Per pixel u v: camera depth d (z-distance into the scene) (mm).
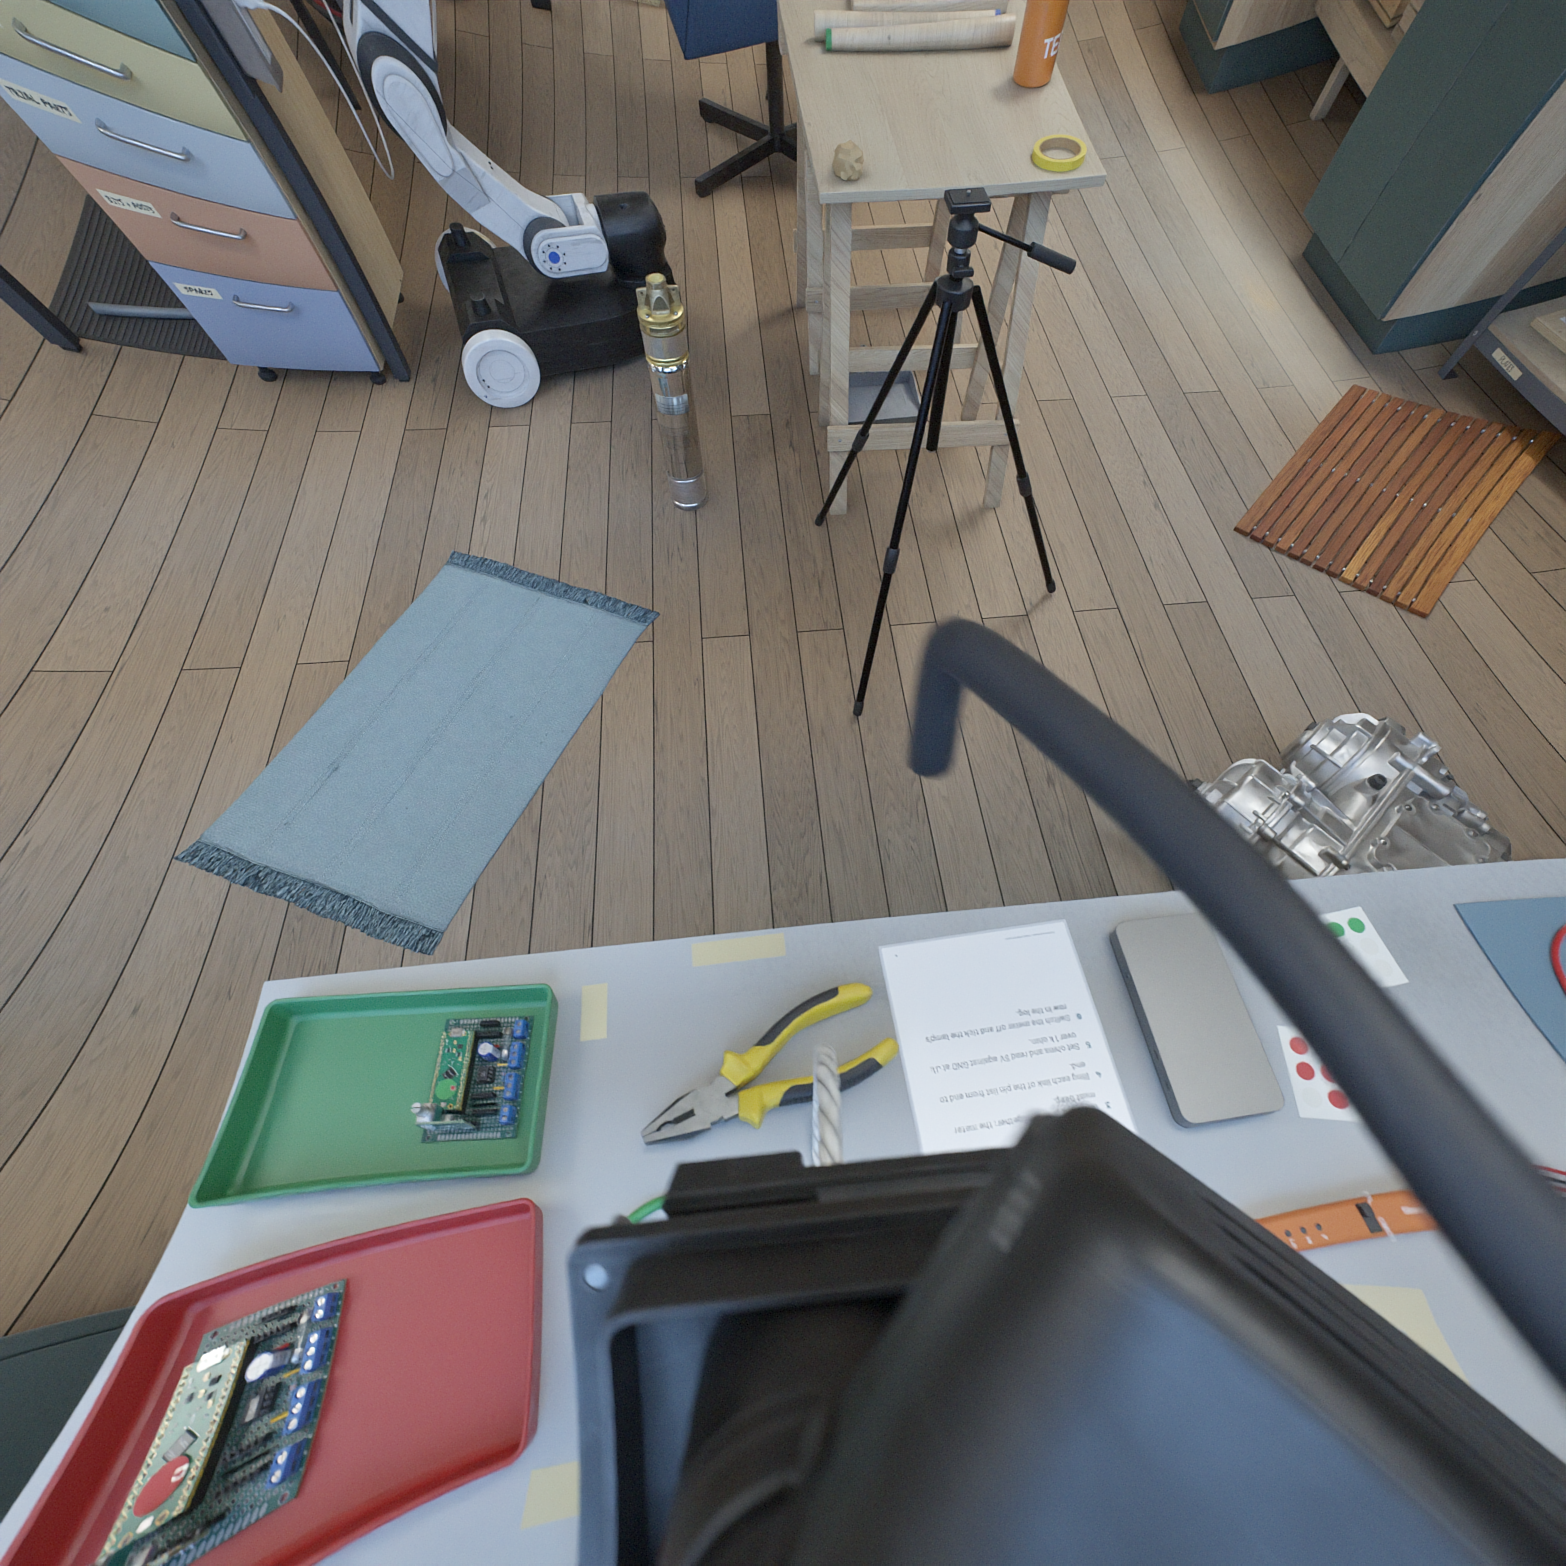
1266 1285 62
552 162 3149
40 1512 454
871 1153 546
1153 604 2056
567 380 2479
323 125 2347
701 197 3072
